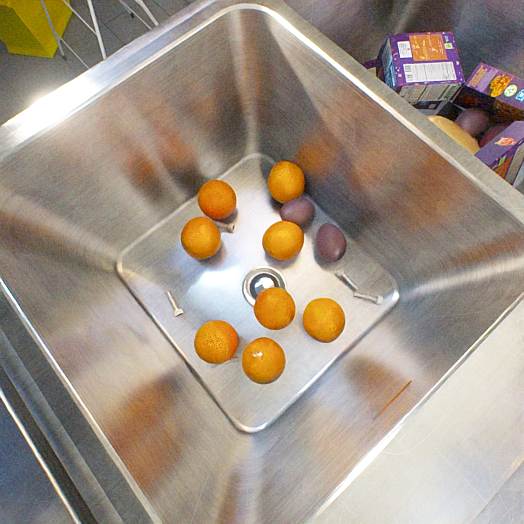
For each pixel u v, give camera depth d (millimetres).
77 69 1465
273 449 368
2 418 228
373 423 250
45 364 238
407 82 486
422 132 285
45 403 230
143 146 394
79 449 222
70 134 316
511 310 242
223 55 373
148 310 510
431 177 308
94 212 422
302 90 374
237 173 574
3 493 215
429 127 286
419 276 441
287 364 484
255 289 513
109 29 1528
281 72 383
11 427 226
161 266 530
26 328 246
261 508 269
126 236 513
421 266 427
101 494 214
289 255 477
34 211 353
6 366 237
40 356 240
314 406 387
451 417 223
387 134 316
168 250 537
